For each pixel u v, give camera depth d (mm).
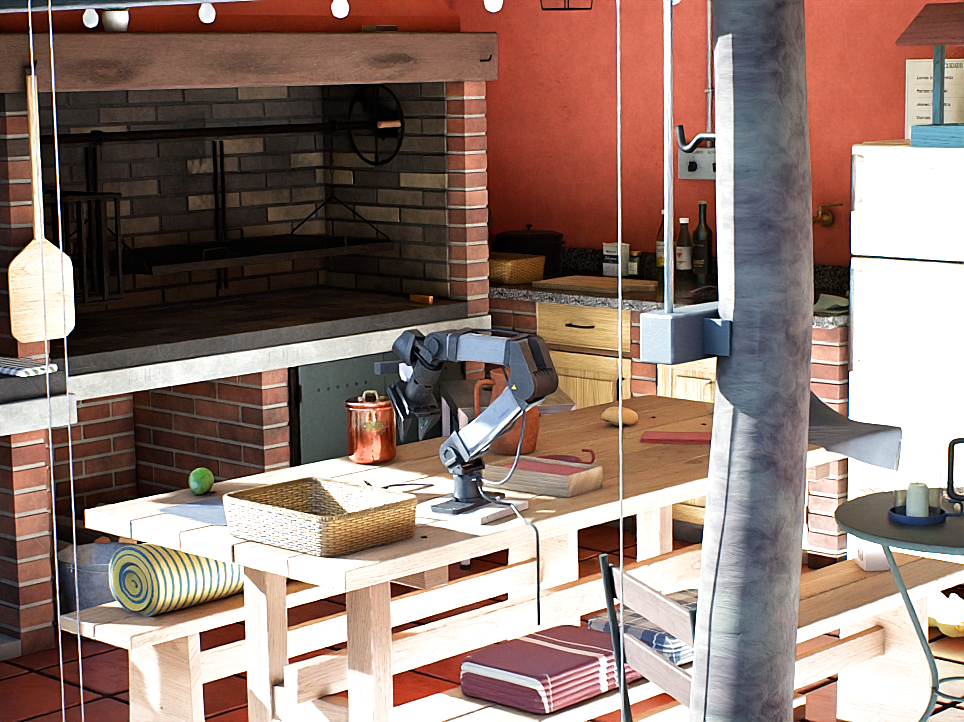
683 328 2812
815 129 7441
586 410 5669
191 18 6702
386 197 7814
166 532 4302
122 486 7471
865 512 4564
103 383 6406
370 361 7267
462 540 4154
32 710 5521
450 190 7596
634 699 4178
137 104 7364
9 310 6181
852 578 5015
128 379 6475
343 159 7954
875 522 4465
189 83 6520
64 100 7130
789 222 2781
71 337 6785
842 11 7301
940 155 6383
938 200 6406
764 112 2754
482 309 7659
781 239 2776
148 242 7451
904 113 7175
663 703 5495
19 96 6098
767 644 2856
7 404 5756
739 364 2813
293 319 7156
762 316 2792
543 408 6922
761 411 2807
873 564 5081
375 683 4313
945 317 6439
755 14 2737
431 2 7534
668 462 4925
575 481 4555
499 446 5042
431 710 4046
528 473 4597
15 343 6181
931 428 6522
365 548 4086
